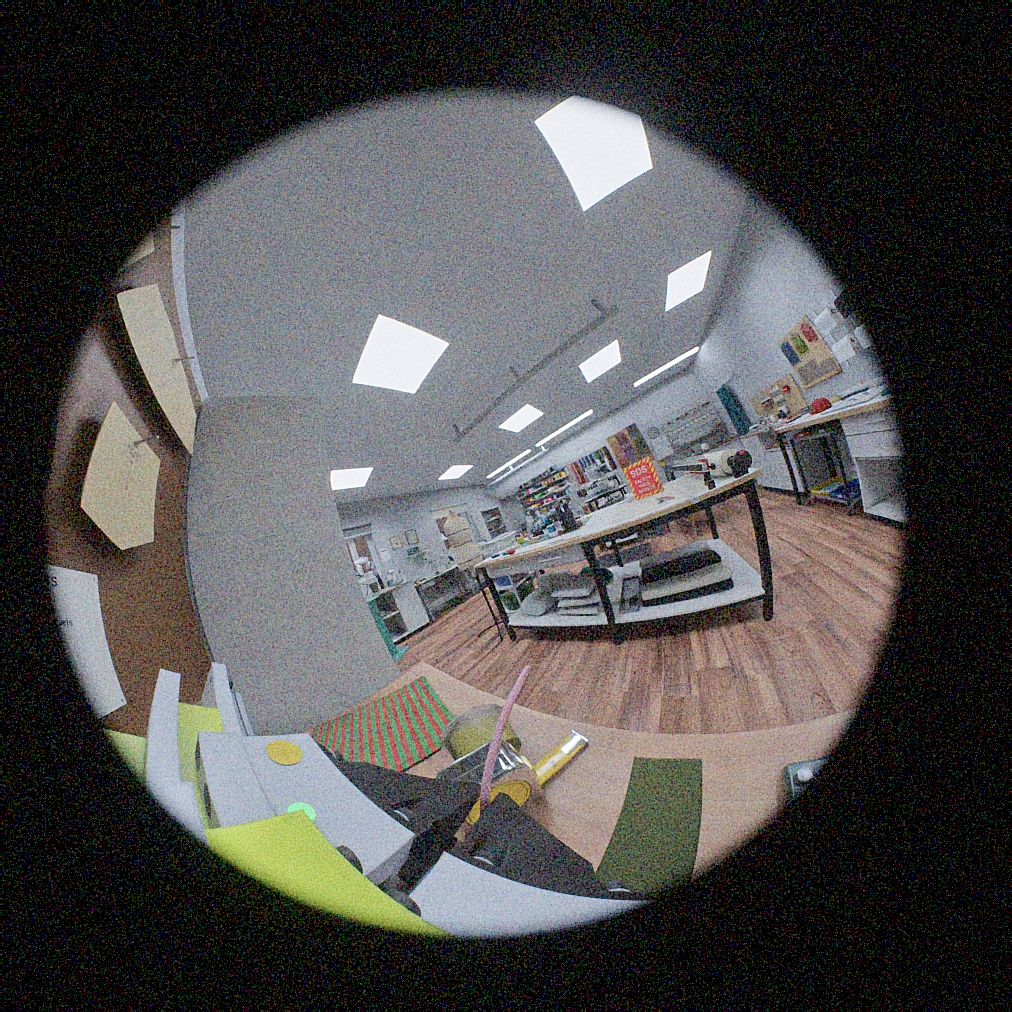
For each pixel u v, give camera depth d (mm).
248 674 208
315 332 736
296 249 278
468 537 2240
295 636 321
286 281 387
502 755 106
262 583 313
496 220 438
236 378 638
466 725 154
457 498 5376
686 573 930
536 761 129
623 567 1776
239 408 348
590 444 4364
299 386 1008
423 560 4038
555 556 1348
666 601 920
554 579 2119
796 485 625
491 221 442
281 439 437
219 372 524
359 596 467
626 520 1009
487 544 2429
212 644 179
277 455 420
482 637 2085
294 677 275
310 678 298
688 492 809
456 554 2178
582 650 1217
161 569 109
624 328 1409
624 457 3824
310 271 411
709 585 737
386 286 680
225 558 265
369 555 5496
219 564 251
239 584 273
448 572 3695
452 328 1139
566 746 133
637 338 1578
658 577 1126
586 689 851
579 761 110
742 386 1253
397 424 2021
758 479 1350
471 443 3246
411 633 2816
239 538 302
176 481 175
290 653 295
